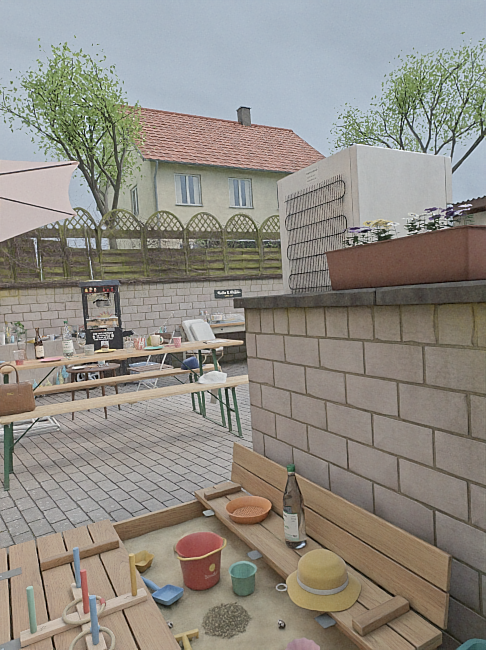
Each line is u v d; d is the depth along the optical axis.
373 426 1.576
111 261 7.426
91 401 3.303
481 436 1.216
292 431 2.021
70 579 1.563
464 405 1.253
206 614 1.476
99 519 2.462
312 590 1.340
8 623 1.361
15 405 3.020
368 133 20.495
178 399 5.412
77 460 3.450
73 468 3.281
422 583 1.264
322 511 1.655
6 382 3.304
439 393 1.322
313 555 1.415
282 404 2.075
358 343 1.601
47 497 2.798
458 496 1.295
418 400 1.391
